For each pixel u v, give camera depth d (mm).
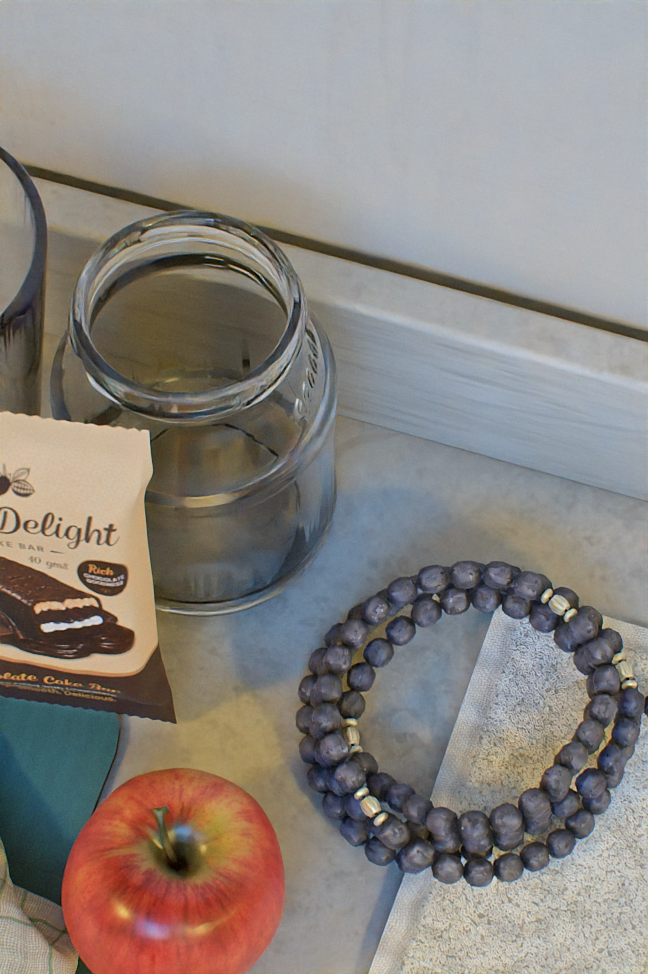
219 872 715
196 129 784
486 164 752
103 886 713
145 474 659
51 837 778
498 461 845
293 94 752
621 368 781
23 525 674
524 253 785
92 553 680
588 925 763
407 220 790
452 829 749
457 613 795
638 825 779
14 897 741
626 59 689
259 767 793
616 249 768
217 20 732
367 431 851
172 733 798
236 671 809
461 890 769
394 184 776
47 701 797
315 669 797
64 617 719
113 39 756
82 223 806
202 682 807
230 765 793
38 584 705
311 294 794
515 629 811
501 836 754
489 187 761
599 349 784
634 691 781
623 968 757
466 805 782
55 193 812
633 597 821
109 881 712
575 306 802
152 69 764
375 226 799
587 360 782
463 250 795
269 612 819
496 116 730
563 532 832
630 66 691
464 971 756
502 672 804
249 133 777
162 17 739
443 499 838
